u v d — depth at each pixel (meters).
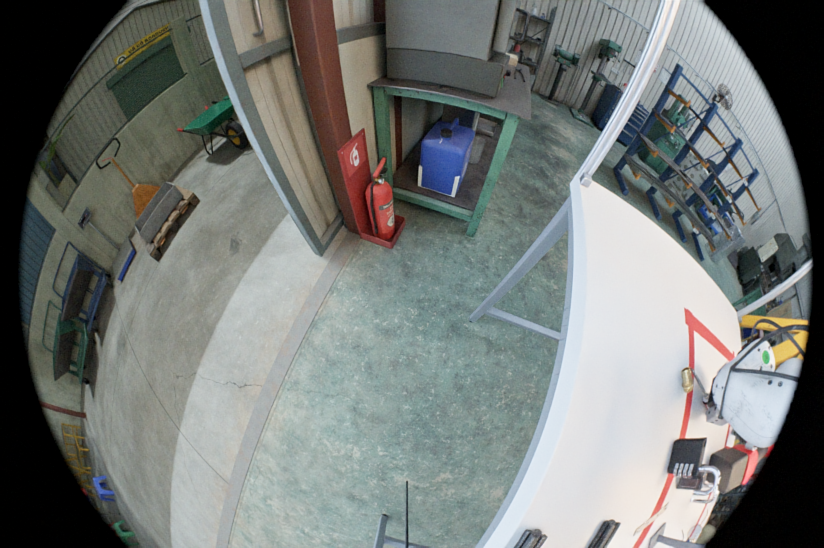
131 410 0.585
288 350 1.022
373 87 0.720
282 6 0.287
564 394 0.182
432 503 0.714
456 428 0.897
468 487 0.753
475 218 1.201
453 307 1.161
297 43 0.387
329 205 1.206
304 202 0.988
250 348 1.008
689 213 1.356
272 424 0.844
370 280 1.213
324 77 0.506
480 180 1.348
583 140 2.200
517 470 0.781
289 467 0.749
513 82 0.816
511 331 1.109
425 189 1.286
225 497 0.553
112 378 0.620
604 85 2.111
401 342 1.076
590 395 0.169
